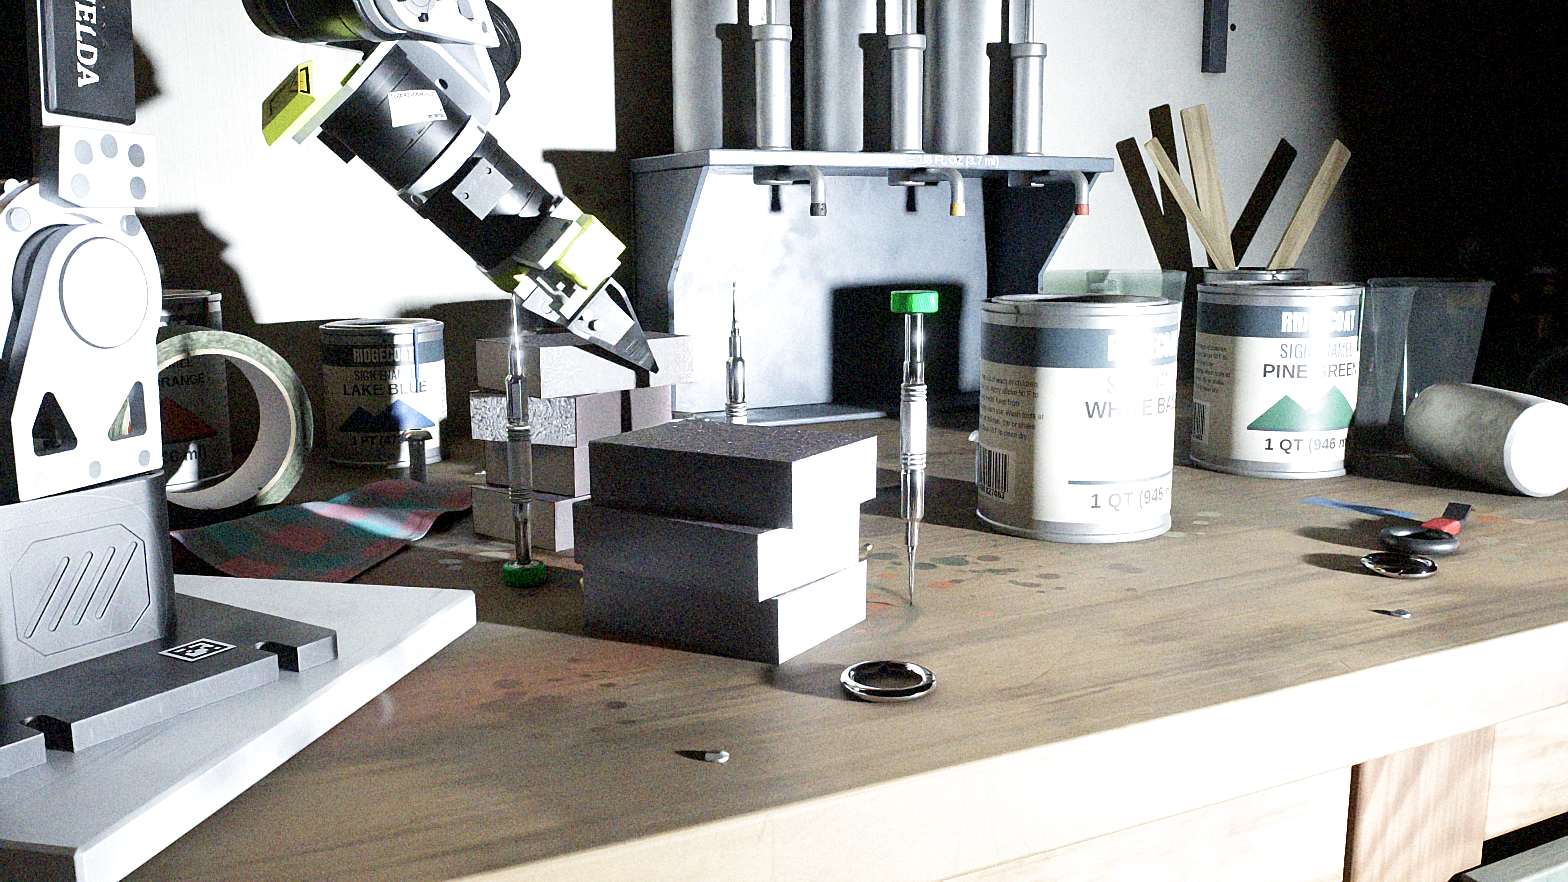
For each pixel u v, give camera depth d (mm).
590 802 375
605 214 1063
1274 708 458
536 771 397
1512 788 573
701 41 977
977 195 1203
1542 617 541
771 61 944
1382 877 535
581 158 1047
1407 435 860
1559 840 583
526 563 603
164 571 448
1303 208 1301
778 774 394
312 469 894
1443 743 540
